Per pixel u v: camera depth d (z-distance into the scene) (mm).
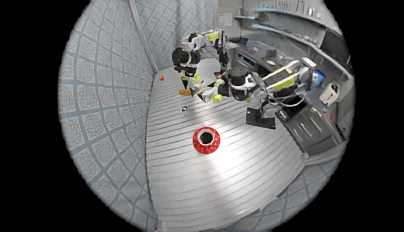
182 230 112
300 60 213
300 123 686
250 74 326
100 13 144
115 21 280
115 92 310
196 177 313
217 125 502
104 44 232
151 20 616
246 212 170
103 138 175
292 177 226
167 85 796
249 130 460
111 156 178
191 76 421
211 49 1093
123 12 340
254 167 319
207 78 837
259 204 185
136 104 471
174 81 831
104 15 180
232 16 1551
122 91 361
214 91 354
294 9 583
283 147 353
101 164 119
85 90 139
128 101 401
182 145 427
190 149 412
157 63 968
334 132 272
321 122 431
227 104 603
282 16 822
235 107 581
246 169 320
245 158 357
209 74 871
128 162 244
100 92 215
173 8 611
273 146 371
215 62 1054
